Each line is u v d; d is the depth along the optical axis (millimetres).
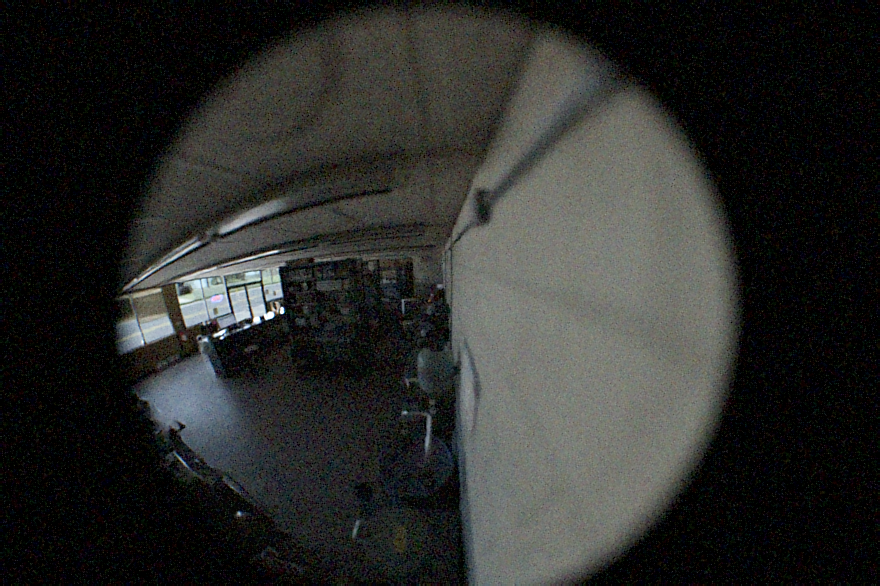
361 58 125
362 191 543
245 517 520
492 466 386
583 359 147
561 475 138
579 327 156
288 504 1016
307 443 1835
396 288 6842
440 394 1366
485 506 372
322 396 2822
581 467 113
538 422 217
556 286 200
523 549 144
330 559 647
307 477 1377
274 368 3483
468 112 263
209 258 1353
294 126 233
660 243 64
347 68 138
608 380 110
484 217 477
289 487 1197
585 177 119
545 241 217
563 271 183
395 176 450
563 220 170
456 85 192
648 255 74
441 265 8237
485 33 89
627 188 79
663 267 64
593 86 53
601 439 102
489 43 104
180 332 3062
